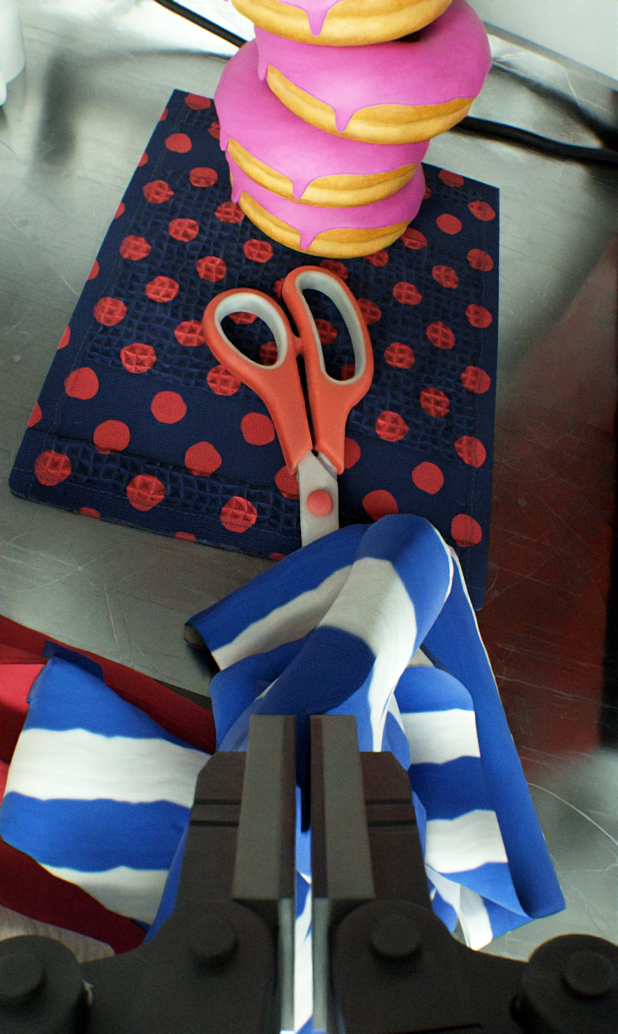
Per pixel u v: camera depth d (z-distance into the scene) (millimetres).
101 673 231
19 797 201
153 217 371
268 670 253
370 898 78
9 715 231
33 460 303
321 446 324
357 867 82
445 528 330
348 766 99
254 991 65
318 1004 83
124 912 218
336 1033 71
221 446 324
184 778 232
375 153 316
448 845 249
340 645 127
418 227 407
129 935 219
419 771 266
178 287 355
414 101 282
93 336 334
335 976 69
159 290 352
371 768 105
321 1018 84
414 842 91
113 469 309
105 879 214
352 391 336
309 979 211
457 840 249
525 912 248
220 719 244
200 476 316
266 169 321
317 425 327
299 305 350
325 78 281
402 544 149
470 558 327
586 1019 61
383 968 68
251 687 247
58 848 204
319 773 97
